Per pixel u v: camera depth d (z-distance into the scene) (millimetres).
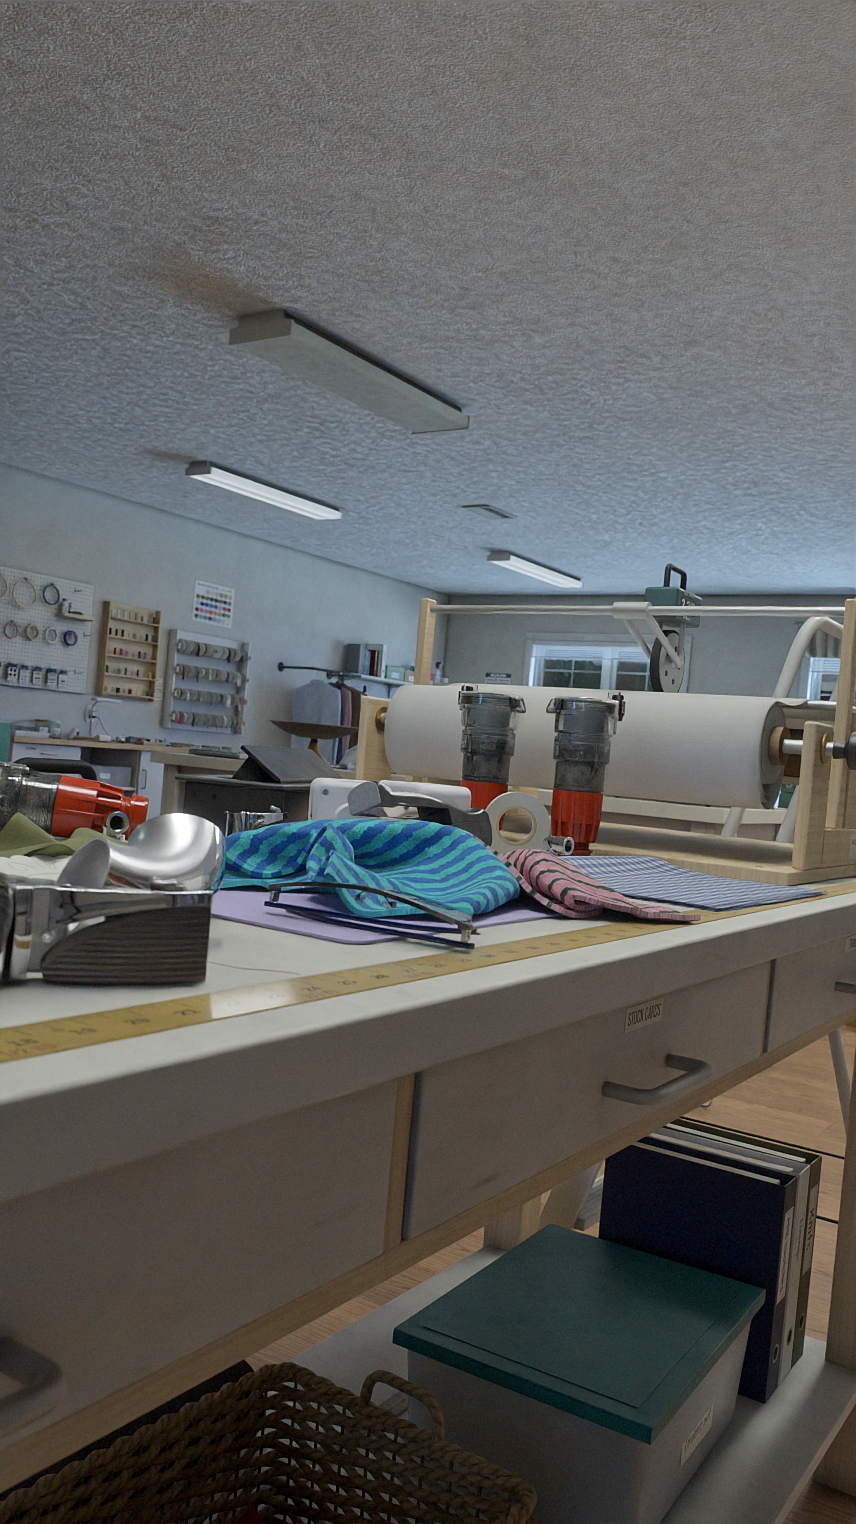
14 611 7392
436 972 585
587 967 650
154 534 8336
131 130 3074
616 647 10678
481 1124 700
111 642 8083
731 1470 1415
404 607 10927
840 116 2725
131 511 8145
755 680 9850
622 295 3881
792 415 4988
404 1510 1104
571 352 4463
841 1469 1690
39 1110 346
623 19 2441
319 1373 1557
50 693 7705
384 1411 1125
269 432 6009
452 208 3366
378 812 1067
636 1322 1410
